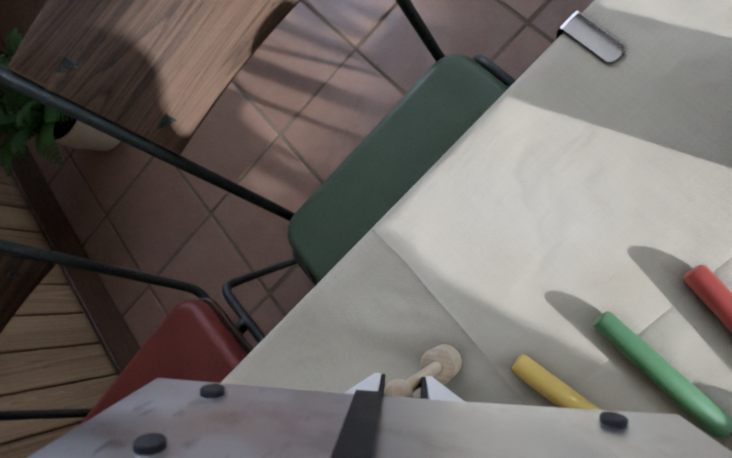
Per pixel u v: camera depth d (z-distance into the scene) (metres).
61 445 0.086
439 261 0.300
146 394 0.113
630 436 0.099
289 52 1.279
